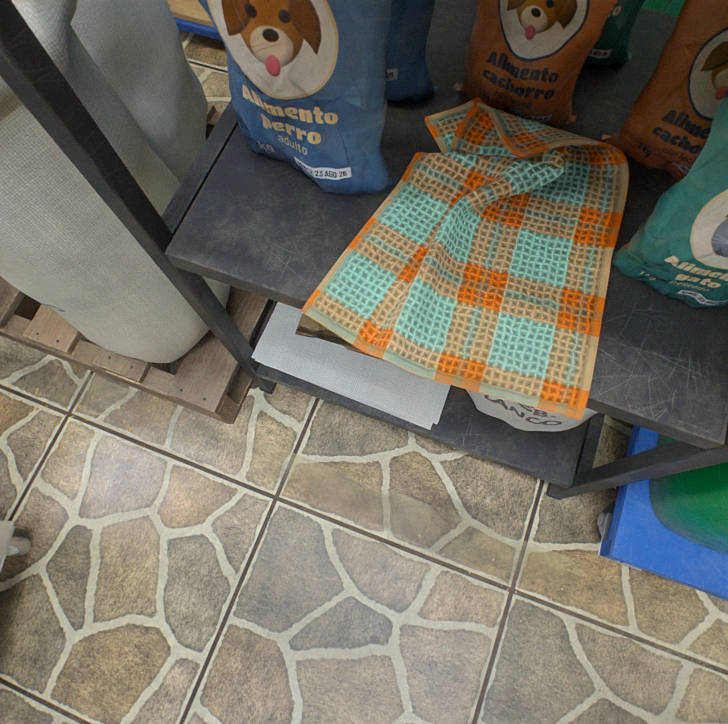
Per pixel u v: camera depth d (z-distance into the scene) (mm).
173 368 1014
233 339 732
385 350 446
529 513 915
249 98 433
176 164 900
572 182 512
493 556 894
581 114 543
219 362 893
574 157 522
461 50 574
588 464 804
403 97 541
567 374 449
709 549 750
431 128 536
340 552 901
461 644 852
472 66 500
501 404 740
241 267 492
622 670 834
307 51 368
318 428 971
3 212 464
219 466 952
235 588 885
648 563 746
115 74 709
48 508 933
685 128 452
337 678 839
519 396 451
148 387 900
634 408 442
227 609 875
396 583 883
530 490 928
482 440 817
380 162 480
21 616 876
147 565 899
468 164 498
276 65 381
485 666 841
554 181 513
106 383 1006
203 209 513
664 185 513
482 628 859
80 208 517
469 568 889
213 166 537
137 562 901
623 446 949
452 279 479
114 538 915
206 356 897
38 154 452
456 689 831
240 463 953
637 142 497
